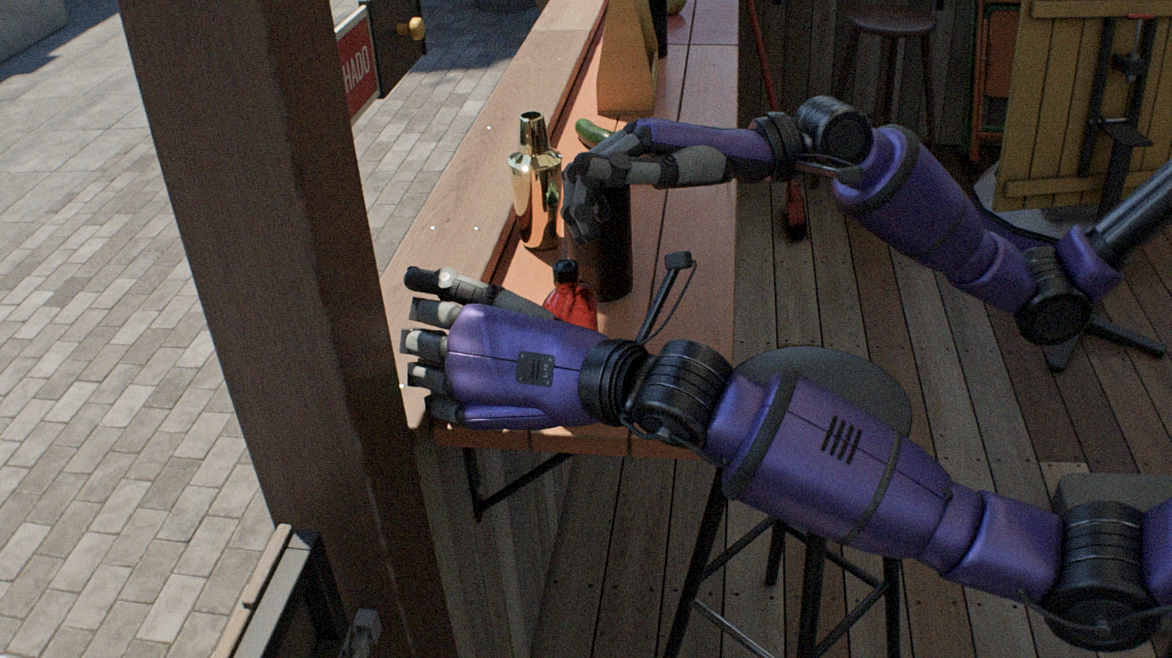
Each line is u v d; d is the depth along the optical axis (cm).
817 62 403.3
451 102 480.7
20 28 616.9
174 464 261.9
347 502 106.3
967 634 204.1
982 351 290.4
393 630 118.7
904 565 222.1
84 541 237.3
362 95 107.1
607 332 141.6
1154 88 263.5
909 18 334.7
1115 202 269.7
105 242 375.4
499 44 555.3
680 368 93.3
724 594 218.6
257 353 95.7
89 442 270.8
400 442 114.0
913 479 89.0
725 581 221.4
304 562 101.1
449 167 179.6
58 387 293.9
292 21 80.5
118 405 285.1
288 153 82.4
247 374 97.5
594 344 100.4
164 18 76.4
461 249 153.6
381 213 382.9
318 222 88.4
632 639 208.8
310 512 108.1
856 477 88.0
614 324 143.3
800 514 90.4
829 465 88.1
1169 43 256.3
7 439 273.0
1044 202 279.0
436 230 159.3
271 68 78.0
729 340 138.7
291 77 81.1
